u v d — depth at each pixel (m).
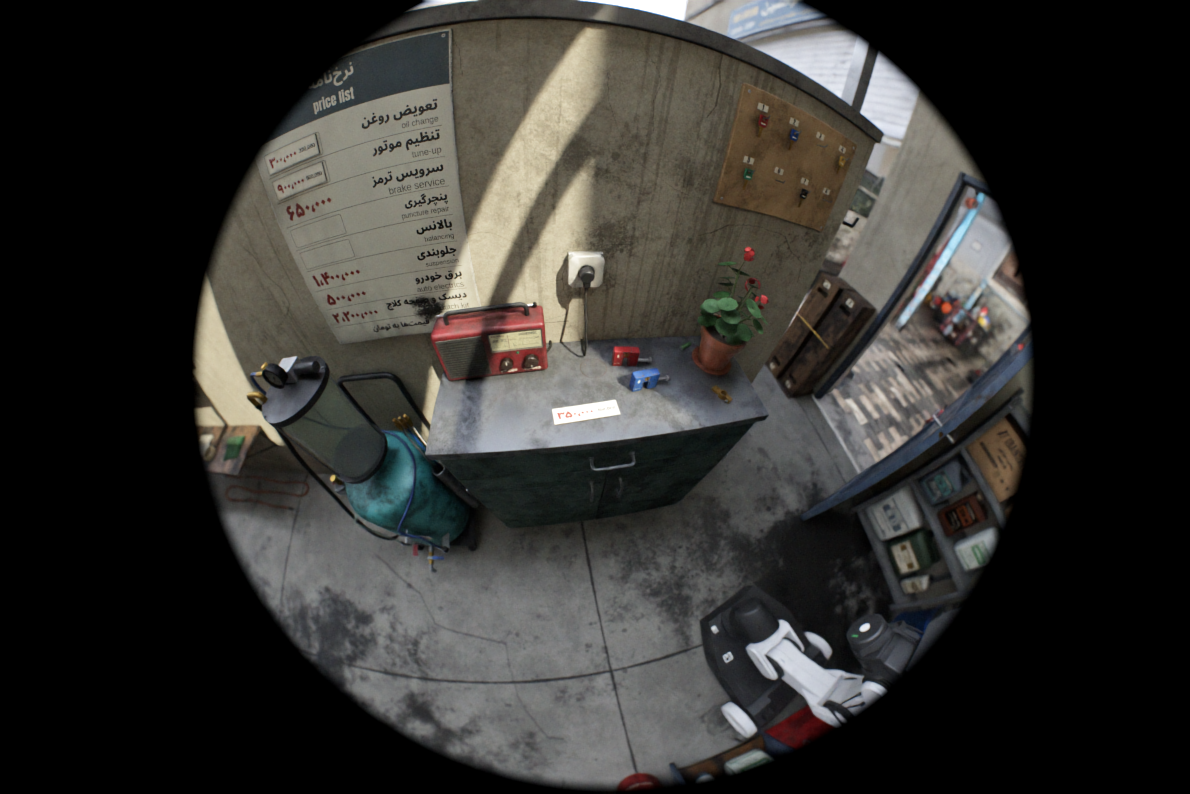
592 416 0.662
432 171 0.400
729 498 1.482
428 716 0.510
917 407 2.236
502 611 0.961
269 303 0.434
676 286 0.761
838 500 1.132
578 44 0.284
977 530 0.653
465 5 0.176
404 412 0.918
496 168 0.441
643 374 0.701
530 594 1.042
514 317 0.632
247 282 0.360
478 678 0.711
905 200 1.025
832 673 0.497
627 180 0.517
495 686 0.701
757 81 0.352
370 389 0.788
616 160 0.479
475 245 0.555
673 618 1.018
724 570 1.191
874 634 0.331
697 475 1.038
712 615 0.942
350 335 0.609
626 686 0.776
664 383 0.764
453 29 0.209
